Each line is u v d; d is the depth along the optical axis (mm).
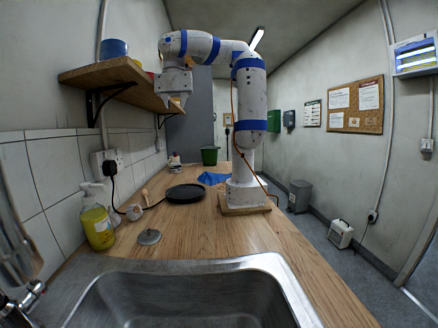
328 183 1613
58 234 238
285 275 237
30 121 188
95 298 199
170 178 888
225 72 2951
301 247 305
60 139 267
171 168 988
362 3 690
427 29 314
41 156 215
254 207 490
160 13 950
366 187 1078
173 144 1325
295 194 1908
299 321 150
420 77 488
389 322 415
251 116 356
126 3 459
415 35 412
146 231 353
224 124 3582
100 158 391
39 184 208
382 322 441
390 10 497
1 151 129
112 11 385
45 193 221
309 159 1986
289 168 2571
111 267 252
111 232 320
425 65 394
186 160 1367
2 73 111
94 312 182
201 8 1121
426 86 464
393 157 806
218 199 594
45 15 154
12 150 150
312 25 1229
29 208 179
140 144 756
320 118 1668
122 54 315
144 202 572
